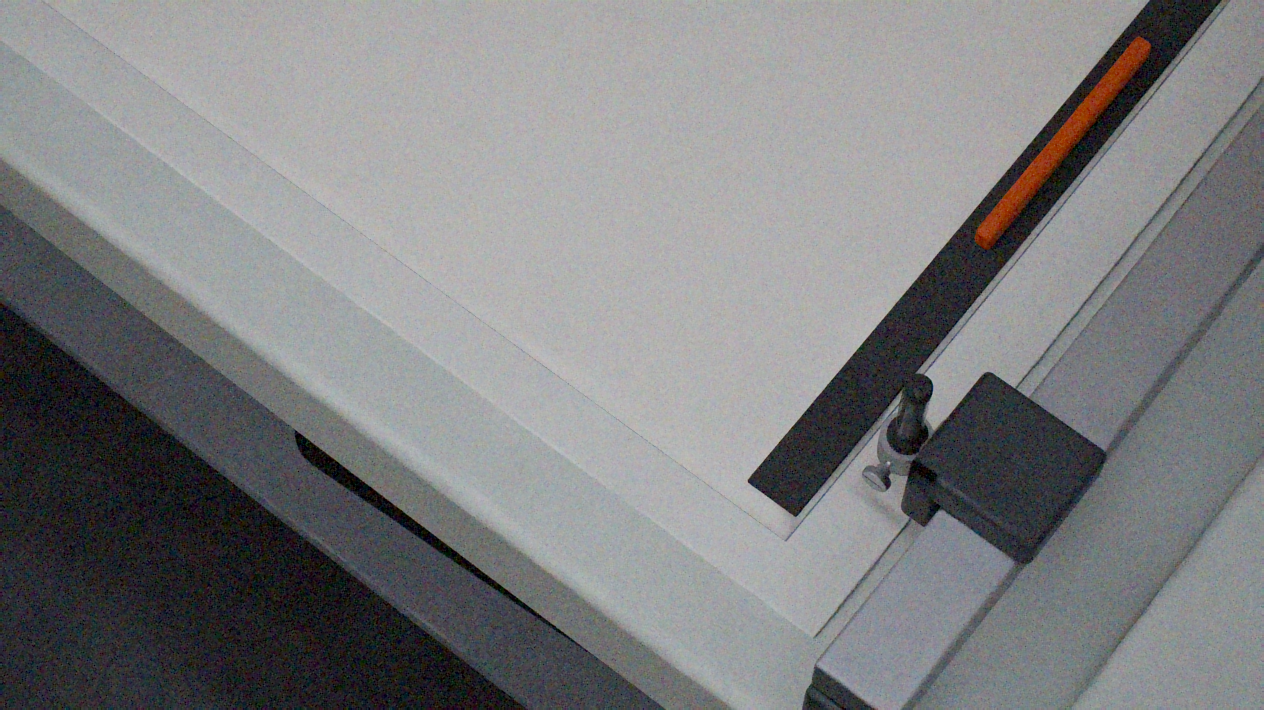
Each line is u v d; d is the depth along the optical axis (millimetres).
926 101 1202
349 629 1944
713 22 1217
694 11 1219
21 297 1697
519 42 1211
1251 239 1113
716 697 1095
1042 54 1213
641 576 1109
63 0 1217
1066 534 1120
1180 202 1186
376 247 1168
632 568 1111
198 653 1934
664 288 1161
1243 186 1123
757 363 1148
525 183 1181
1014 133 1196
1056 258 1171
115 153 1187
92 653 1933
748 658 1096
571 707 1592
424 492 1144
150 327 1690
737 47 1212
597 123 1194
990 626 1103
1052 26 1219
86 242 1199
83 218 1179
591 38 1213
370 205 1176
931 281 1161
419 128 1192
